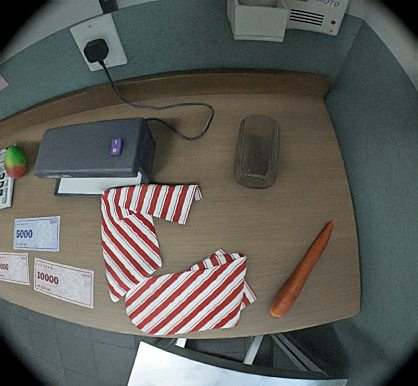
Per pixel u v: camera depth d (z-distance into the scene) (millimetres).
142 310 315
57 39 253
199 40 323
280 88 417
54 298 317
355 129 360
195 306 316
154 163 392
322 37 297
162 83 396
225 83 407
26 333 1012
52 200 376
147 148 350
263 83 406
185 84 404
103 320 309
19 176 372
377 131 293
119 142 298
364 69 286
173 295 322
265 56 358
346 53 321
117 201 346
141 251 344
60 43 265
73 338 1043
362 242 355
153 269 328
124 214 348
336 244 341
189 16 273
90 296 321
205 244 349
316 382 266
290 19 241
